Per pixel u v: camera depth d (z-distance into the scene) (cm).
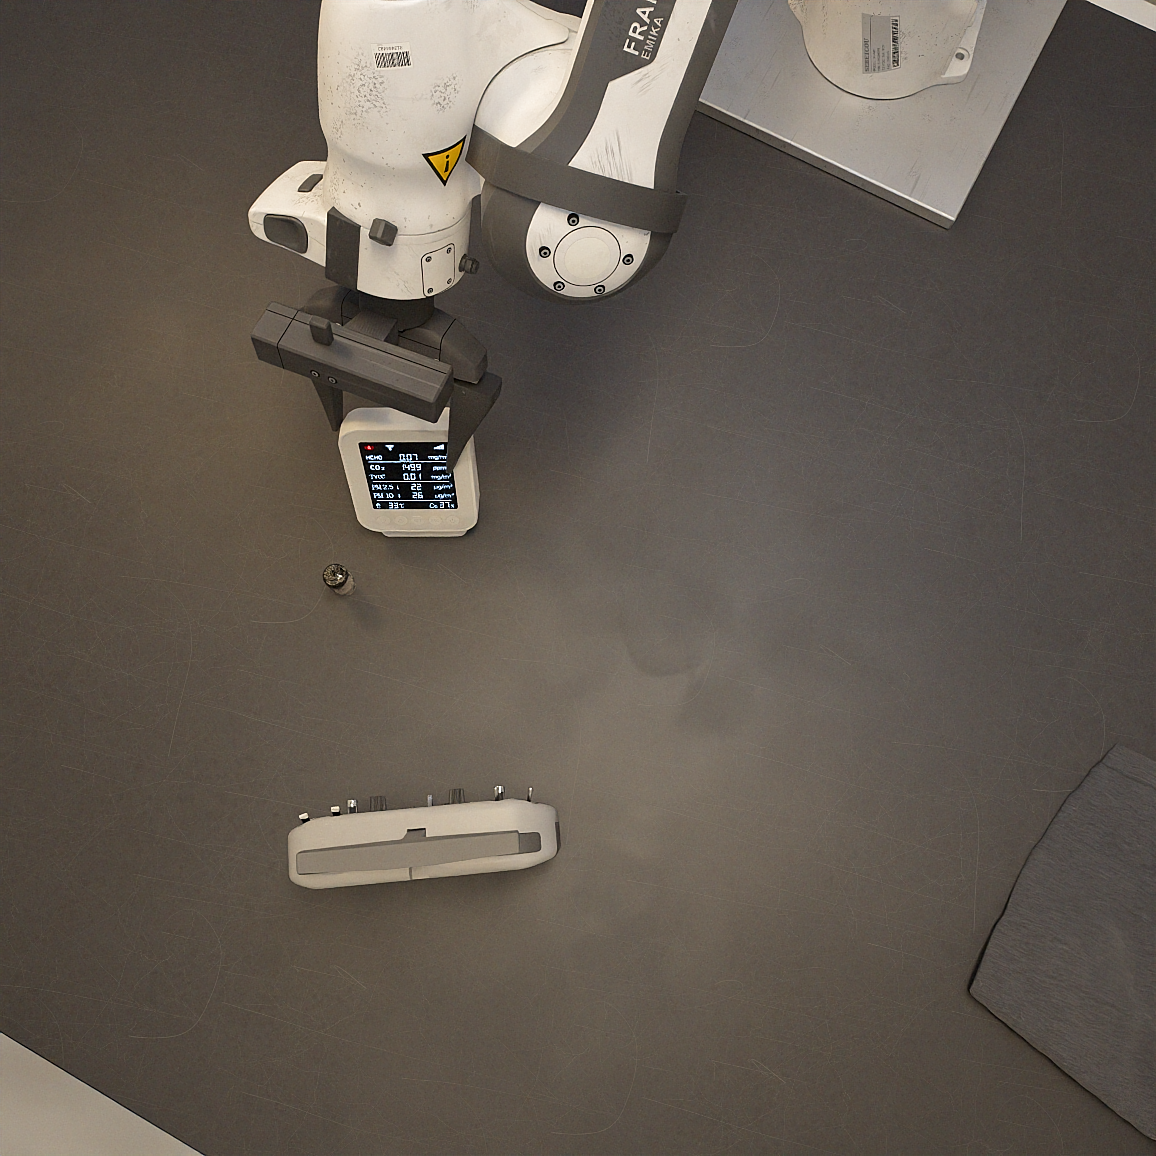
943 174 94.8
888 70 93.6
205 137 96.0
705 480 89.4
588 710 84.7
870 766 84.1
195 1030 78.5
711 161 96.5
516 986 79.7
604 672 85.4
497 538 87.8
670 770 83.7
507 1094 78.0
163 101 96.8
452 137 54.8
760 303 93.3
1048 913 80.5
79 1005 78.8
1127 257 95.1
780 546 88.2
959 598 87.5
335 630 85.8
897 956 80.8
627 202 49.4
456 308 92.6
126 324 91.6
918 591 87.5
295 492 88.4
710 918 81.2
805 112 96.0
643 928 80.9
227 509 87.9
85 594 86.0
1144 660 86.6
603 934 80.7
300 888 81.0
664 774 83.6
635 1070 78.5
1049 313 93.7
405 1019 79.0
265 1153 76.7
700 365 91.8
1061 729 85.1
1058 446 90.8
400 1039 78.7
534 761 83.6
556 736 84.1
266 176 95.2
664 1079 78.4
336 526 87.8
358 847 62.3
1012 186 96.6
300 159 95.7
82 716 83.7
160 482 88.4
